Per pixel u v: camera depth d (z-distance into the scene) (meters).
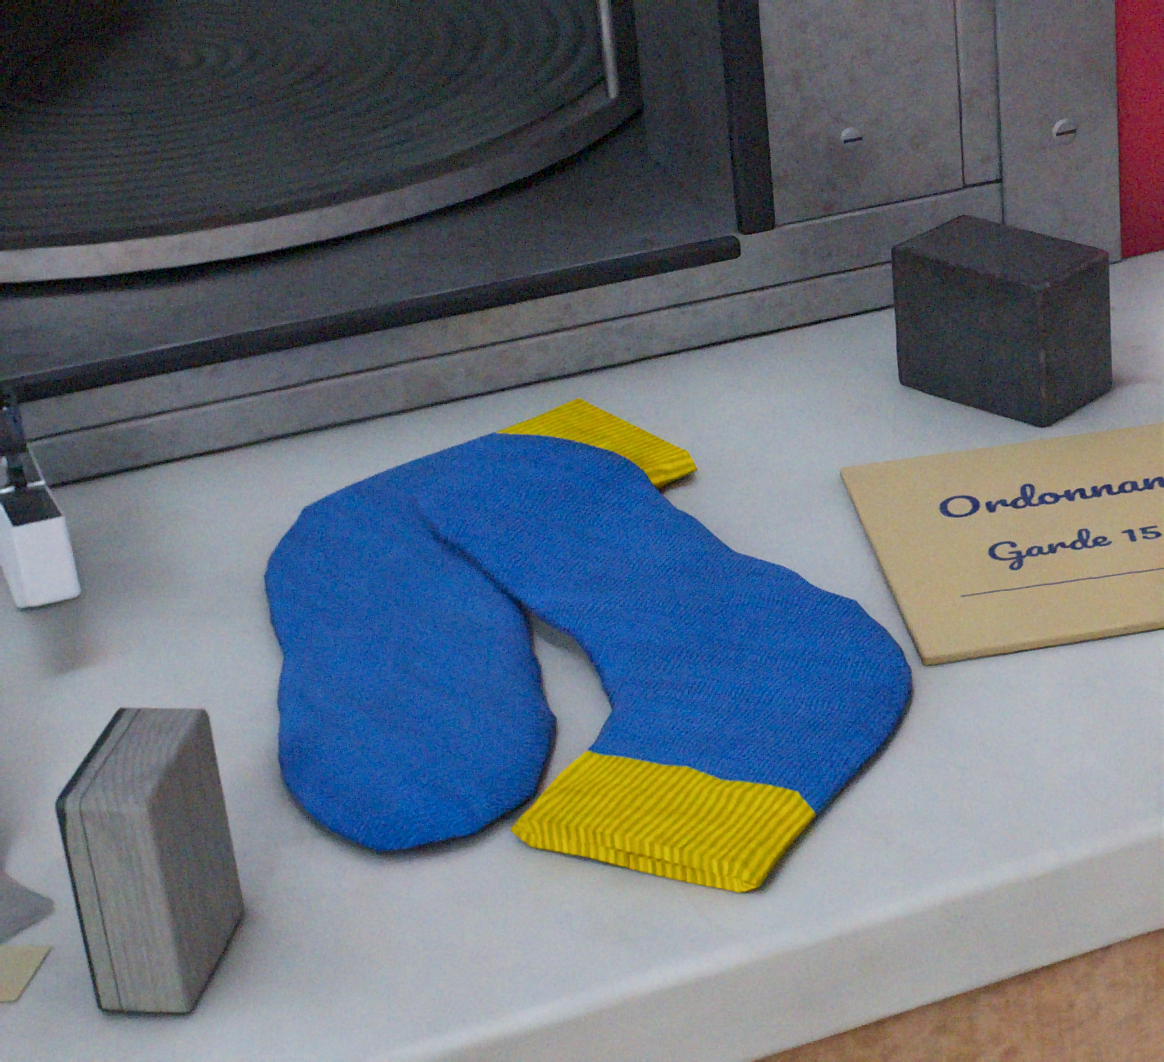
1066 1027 0.674
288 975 0.595
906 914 0.615
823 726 0.667
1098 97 0.925
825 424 0.840
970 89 0.905
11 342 0.823
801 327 0.909
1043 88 0.914
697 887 0.621
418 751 0.660
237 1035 0.577
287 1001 0.587
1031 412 0.833
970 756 0.667
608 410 0.854
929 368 0.854
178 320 0.834
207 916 0.593
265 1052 0.572
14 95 0.987
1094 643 0.715
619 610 0.719
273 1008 0.585
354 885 0.625
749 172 0.876
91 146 0.936
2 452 0.740
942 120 0.905
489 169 0.915
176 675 0.714
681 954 0.598
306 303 0.844
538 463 0.784
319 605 0.729
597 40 1.026
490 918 0.612
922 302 0.846
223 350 0.819
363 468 0.822
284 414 0.839
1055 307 0.822
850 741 0.662
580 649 0.720
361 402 0.848
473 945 0.603
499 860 0.633
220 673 0.714
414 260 0.873
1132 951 0.675
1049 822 0.640
